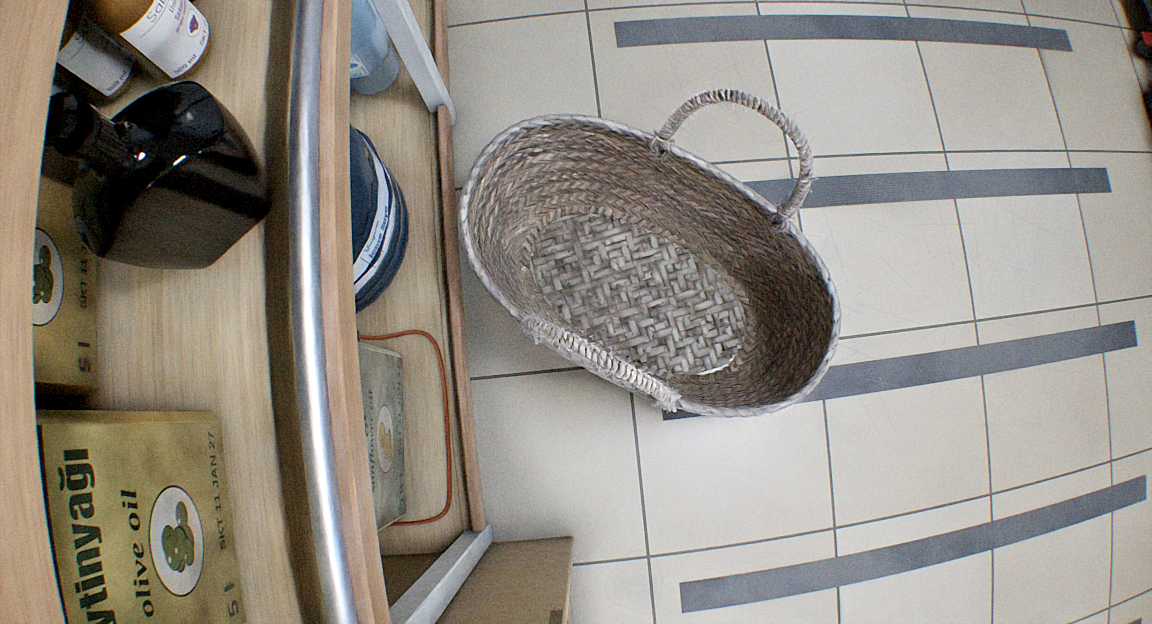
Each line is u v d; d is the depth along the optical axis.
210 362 0.503
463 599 0.728
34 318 0.414
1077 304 1.106
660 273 1.106
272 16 0.535
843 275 1.109
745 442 1.081
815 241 1.115
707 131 1.135
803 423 1.084
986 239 1.118
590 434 1.082
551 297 1.102
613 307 1.101
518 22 1.156
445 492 1.003
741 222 0.972
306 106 0.398
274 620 0.481
